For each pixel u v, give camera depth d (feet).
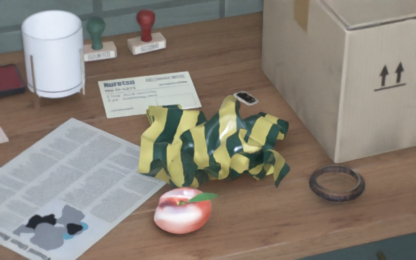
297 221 4.885
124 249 4.730
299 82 5.450
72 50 5.442
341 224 4.869
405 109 5.197
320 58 5.147
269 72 5.818
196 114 5.433
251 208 4.960
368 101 5.087
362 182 5.039
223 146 5.093
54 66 5.443
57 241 4.765
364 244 5.105
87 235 4.796
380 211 4.943
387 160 5.259
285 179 5.135
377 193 5.050
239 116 5.229
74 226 4.846
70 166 5.206
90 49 5.973
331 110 5.146
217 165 5.020
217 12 6.390
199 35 6.229
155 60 6.006
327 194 4.953
